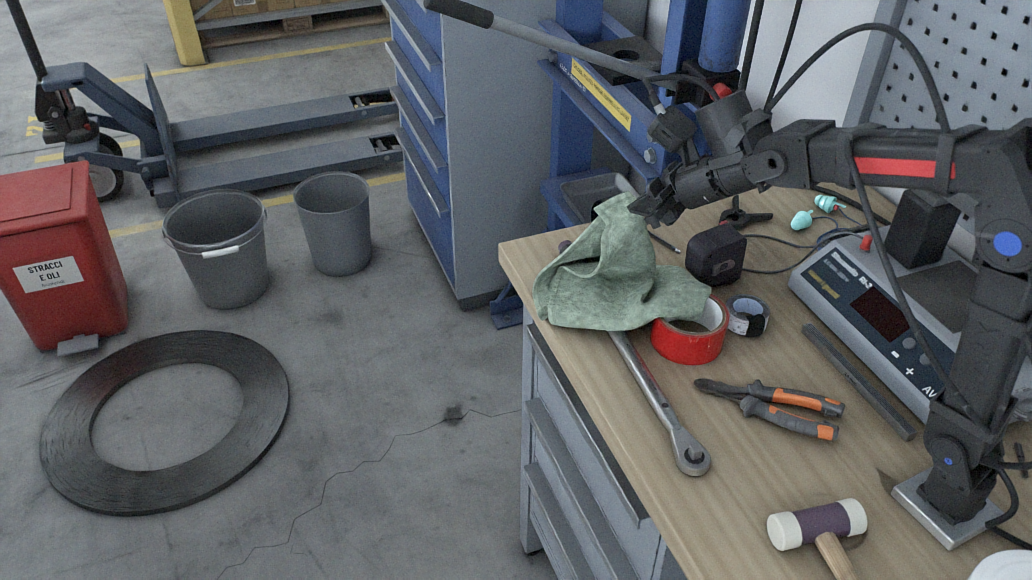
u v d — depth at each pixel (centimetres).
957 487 88.4
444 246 248.7
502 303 250.0
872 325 113.1
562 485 147.2
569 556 144.5
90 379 229.0
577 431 131.7
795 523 90.3
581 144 216.4
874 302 114.7
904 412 107.7
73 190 223.9
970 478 87.3
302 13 395.1
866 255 120.4
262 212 245.9
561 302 120.1
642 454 102.4
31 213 214.7
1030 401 102.7
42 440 212.5
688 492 98.0
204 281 245.8
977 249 75.2
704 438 104.3
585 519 128.6
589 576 141.5
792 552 91.9
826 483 99.0
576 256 120.1
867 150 81.5
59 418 218.2
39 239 215.6
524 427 161.7
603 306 118.5
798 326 120.3
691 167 100.9
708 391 109.4
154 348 238.4
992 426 82.1
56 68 277.8
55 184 225.3
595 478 128.6
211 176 297.3
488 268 245.5
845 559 88.3
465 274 243.6
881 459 101.8
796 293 124.5
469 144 215.8
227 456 208.5
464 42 197.3
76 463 206.8
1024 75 113.1
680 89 144.6
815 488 98.5
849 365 112.3
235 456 208.6
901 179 79.9
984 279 77.6
